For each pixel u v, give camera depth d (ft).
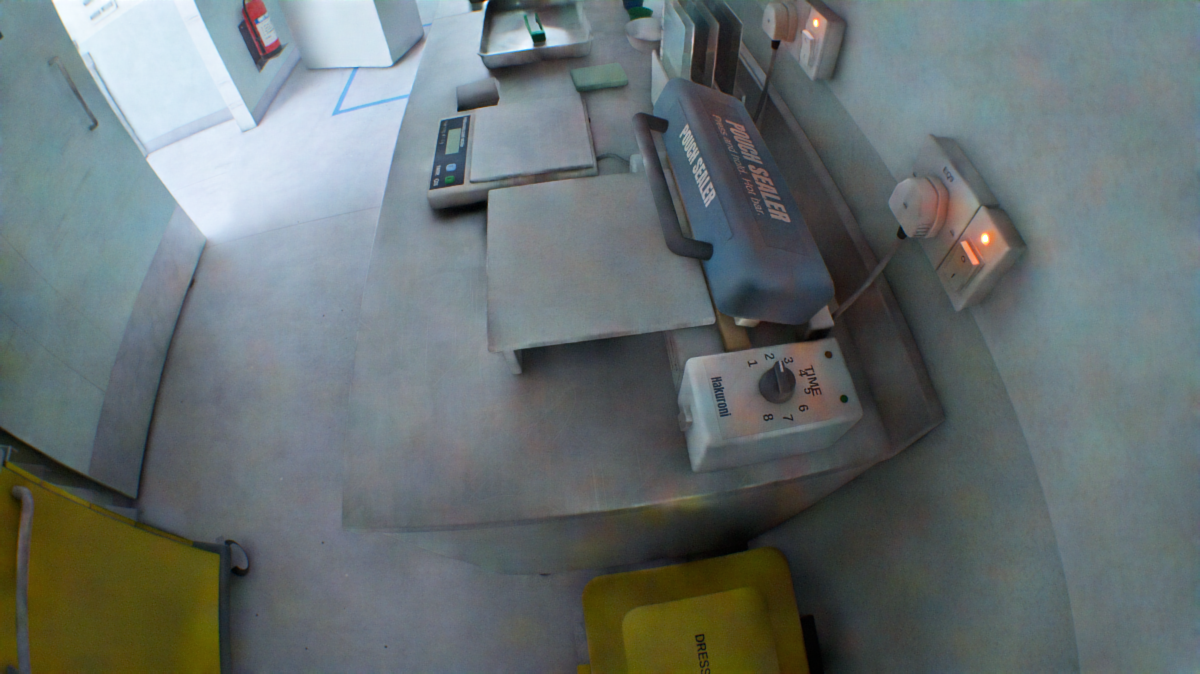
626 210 1.839
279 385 5.066
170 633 2.418
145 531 2.555
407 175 2.410
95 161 3.844
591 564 3.399
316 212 6.543
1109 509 0.665
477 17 3.429
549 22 3.258
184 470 4.465
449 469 1.613
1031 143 0.845
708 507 1.859
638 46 2.881
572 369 1.801
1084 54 0.604
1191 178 0.422
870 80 1.464
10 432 2.378
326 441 4.709
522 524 1.586
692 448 1.497
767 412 1.341
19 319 2.687
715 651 1.949
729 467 1.535
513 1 3.366
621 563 3.641
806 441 1.427
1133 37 0.459
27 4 1.982
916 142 1.305
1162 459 0.530
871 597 1.797
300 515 4.275
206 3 5.837
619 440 1.655
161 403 4.931
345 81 8.614
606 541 2.323
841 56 1.602
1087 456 0.754
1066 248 0.800
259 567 3.950
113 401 4.107
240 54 7.211
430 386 1.780
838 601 2.126
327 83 8.673
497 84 2.766
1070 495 0.798
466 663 3.591
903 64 1.261
